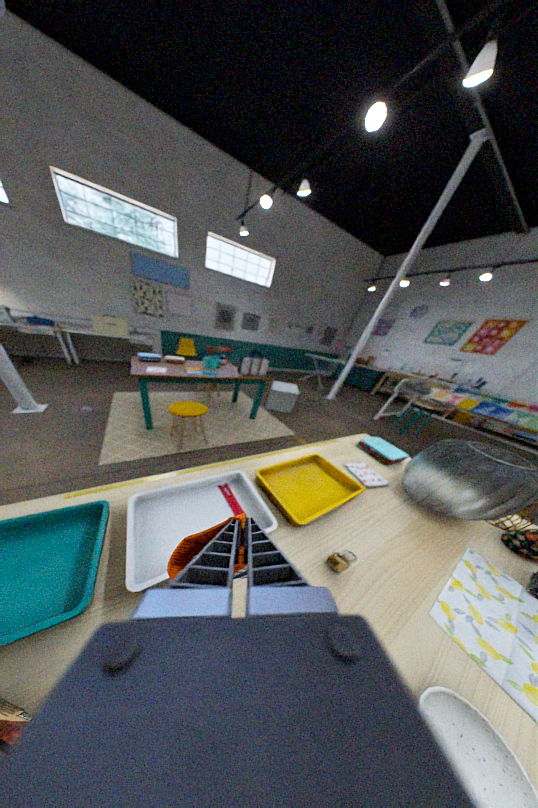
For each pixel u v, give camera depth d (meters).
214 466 0.633
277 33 1.628
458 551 0.493
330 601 0.061
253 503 0.518
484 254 3.683
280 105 2.138
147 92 2.244
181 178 2.830
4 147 2.161
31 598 0.294
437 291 4.314
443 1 1.306
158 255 3.252
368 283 5.426
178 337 4.213
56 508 0.426
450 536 0.532
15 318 3.025
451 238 3.874
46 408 1.955
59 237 2.709
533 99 1.746
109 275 3.159
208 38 1.729
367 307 5.645
